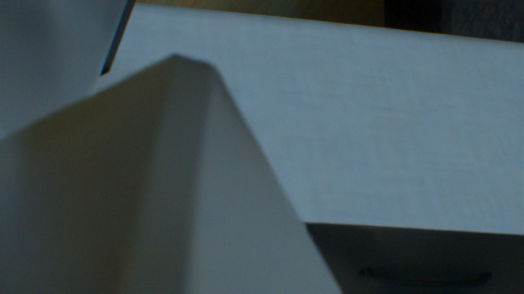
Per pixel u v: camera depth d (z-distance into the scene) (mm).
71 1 124
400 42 171
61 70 111
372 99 161
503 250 179
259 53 162
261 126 152
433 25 265
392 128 158
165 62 64
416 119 160
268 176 65
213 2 263
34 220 52
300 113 156
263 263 55
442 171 154
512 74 172
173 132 55
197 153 54
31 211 53
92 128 60
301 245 65
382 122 158
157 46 158
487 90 168
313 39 167
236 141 62
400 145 156
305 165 149
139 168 51
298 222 68
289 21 168
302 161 149
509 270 183
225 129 60
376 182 150
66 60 114
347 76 163
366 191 148
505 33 272
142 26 160
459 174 155
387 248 175
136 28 160
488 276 185
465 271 181
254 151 65
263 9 270
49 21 114
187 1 260
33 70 103
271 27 166
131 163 52
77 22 123
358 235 171
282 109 155
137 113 58
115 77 152
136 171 51
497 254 179
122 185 50
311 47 165
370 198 148
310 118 155
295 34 166
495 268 182
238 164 60
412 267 179
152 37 159
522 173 158
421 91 164
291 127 153
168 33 160
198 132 56
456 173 155
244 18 166
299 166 149
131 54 156
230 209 54
